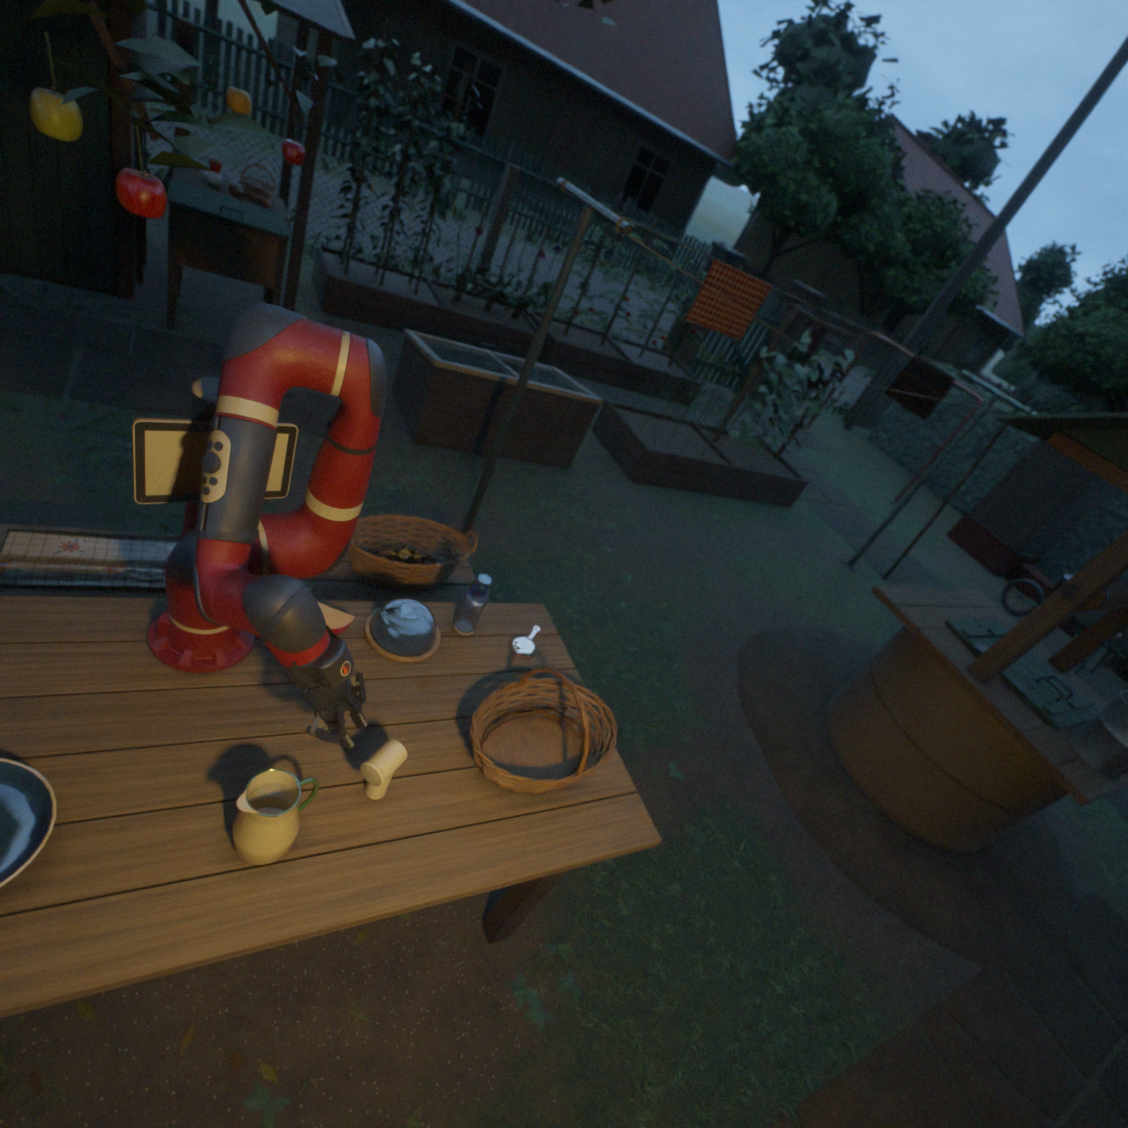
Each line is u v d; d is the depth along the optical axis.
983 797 2.714
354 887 1.080
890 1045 2.071
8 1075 1.235
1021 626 2.473
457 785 1.317
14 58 2.882
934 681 2.764
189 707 1.204
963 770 2.704
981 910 2.743
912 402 7.388
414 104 4.513
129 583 1.692
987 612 3.328
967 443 8.500
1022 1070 2.201
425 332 5.239
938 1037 2.168
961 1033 2.218
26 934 0.857
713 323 3.303
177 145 1.000
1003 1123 2.019
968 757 2.674
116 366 3.204
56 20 2.850
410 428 3.888
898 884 2.657
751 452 5.704
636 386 6.504
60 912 0.890
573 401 4.069
